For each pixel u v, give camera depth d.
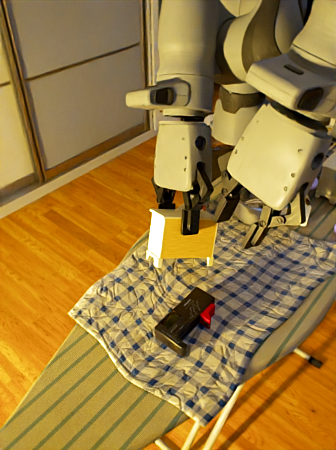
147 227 2.186
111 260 1.993
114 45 2.309
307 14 5.025
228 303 0.693
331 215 0.882
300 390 1.498
